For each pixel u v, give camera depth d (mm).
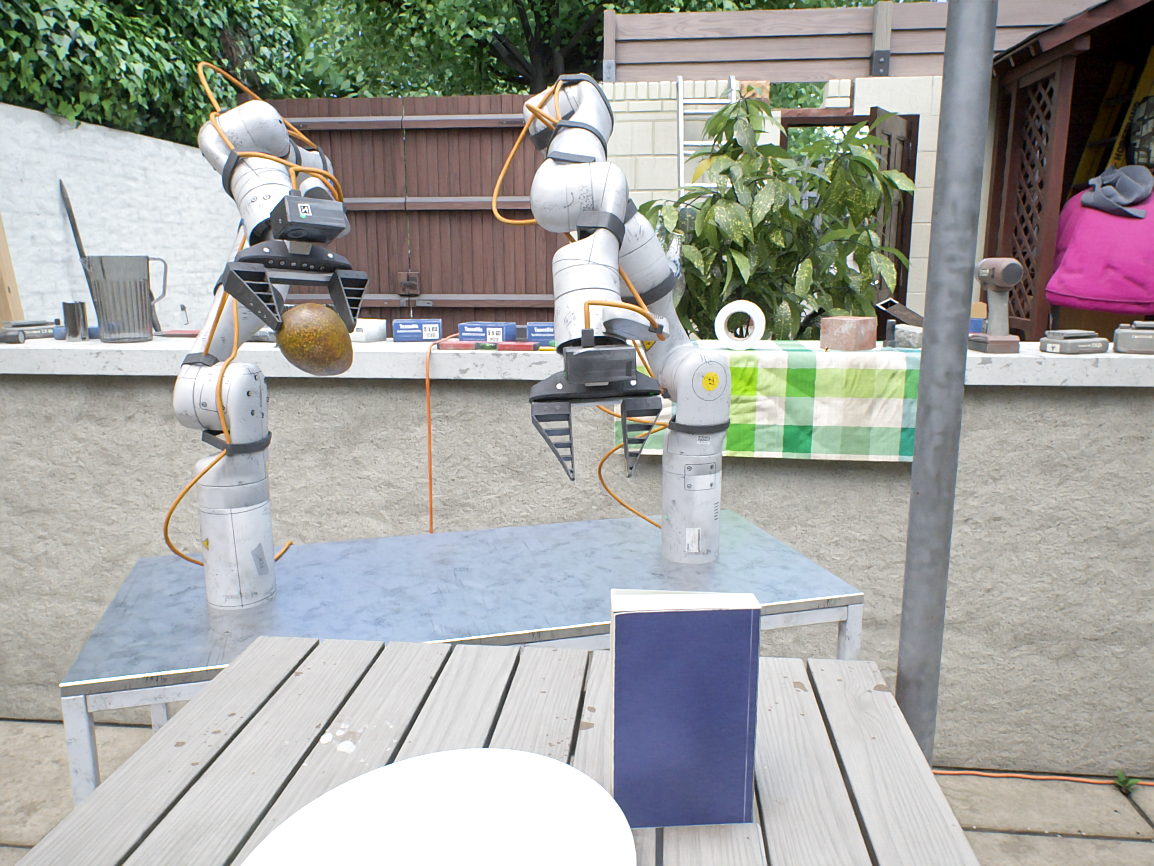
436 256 6298
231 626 1150
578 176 929
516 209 6181
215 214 5942
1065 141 4819
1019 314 5459
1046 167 4905
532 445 1998
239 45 6038
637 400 898
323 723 844
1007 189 5465
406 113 6128
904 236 5896
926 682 912
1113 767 2009
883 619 1998
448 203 6167
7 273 3857
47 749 2136
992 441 1893
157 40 5070
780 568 1357
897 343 1985
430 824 671
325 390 2020
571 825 647
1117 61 5502
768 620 1226
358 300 1023
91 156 4649
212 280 5920
